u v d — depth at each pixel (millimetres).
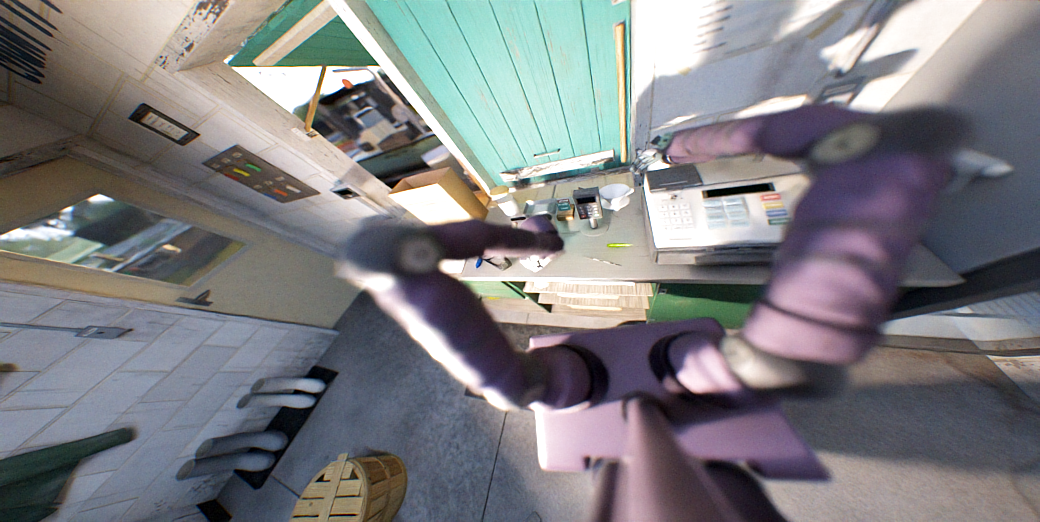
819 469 328
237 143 1117
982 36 437
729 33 526
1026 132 397
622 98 789
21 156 1105
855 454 846
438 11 668
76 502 1164
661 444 169
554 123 931
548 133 976
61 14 696
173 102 944
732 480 316
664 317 1128
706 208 611
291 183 1345
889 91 579
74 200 1272
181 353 1464
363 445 1457
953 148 203
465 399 1441
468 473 1185
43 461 1062
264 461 1547
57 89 970
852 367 994
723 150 397
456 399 1459
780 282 277
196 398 1503
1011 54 406
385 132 3460
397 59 766
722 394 337
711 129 412
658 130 756
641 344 511
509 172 1200
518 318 1710
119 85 909
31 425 1087
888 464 811
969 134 198
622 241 822
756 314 297
